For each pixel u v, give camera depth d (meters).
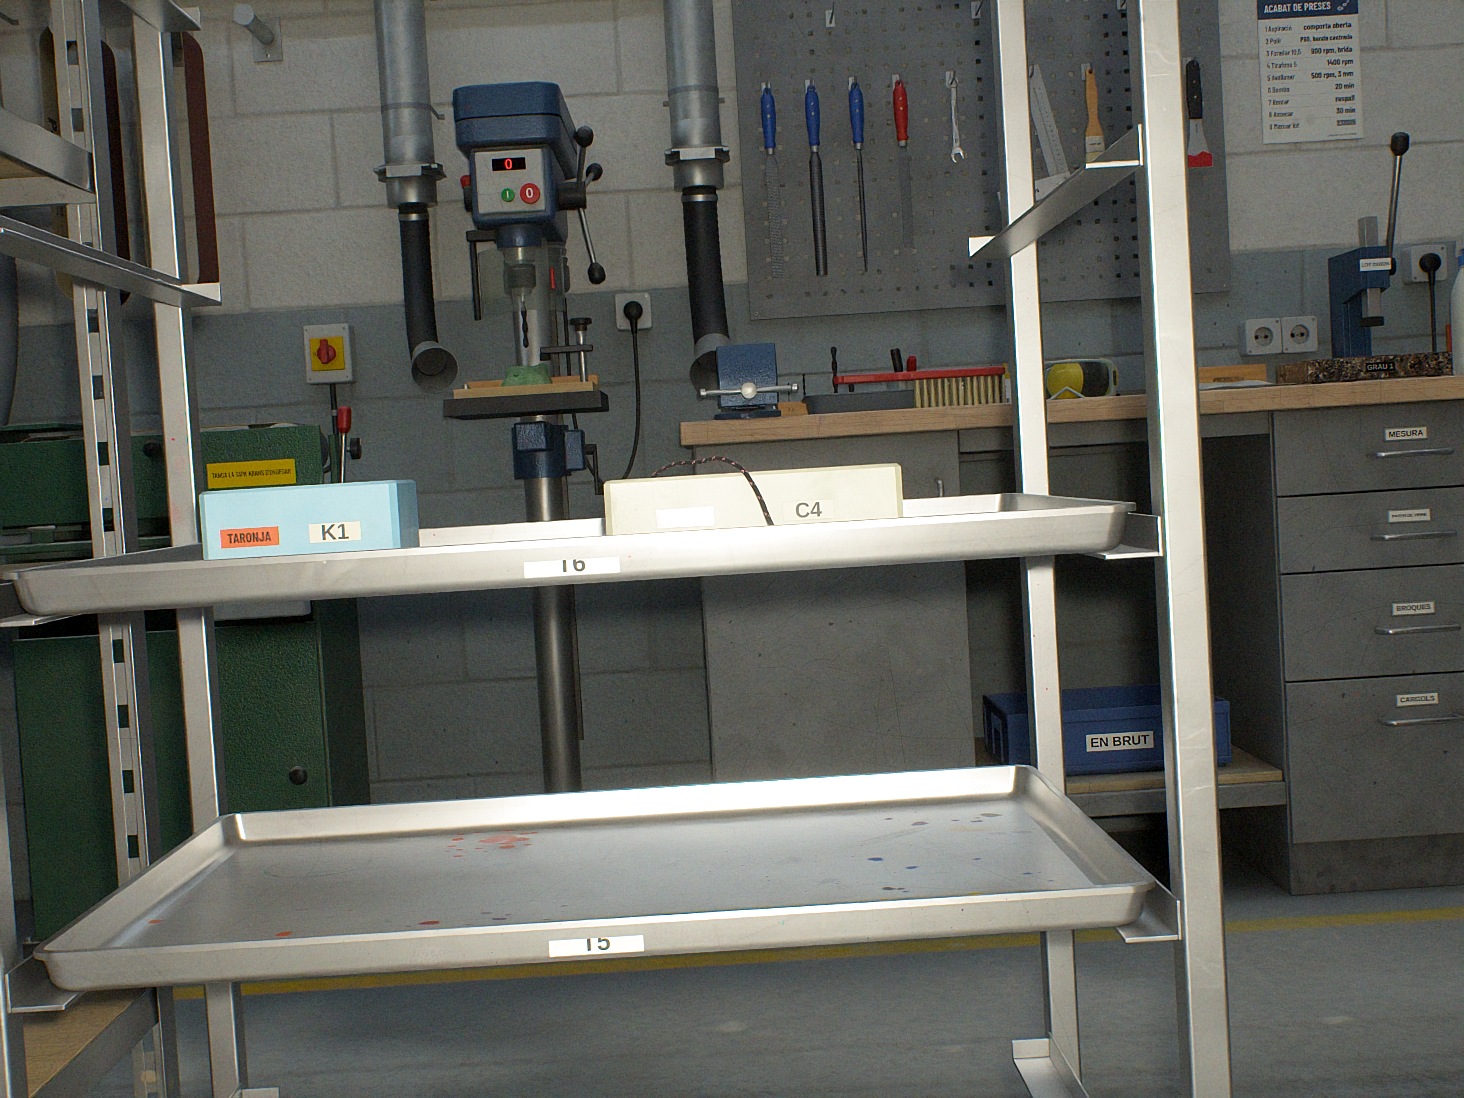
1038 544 0.982
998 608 3.917
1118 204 3.857
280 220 3.863
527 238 3.416
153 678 3.384
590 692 3.916
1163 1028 2.607
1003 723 3.407
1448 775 3.250
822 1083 2.464
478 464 3.891
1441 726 3.246
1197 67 3.799
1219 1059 0.977
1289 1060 2.443
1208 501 3.660
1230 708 3.593
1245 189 3.880
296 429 3.407
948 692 3.234
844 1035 2.663
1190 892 0.972
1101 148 3.796
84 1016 1.321
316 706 3.389
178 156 1.395
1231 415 3.232
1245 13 3.863
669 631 3.911
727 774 3.237
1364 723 3.244
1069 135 3.849
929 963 3.013
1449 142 3.883
